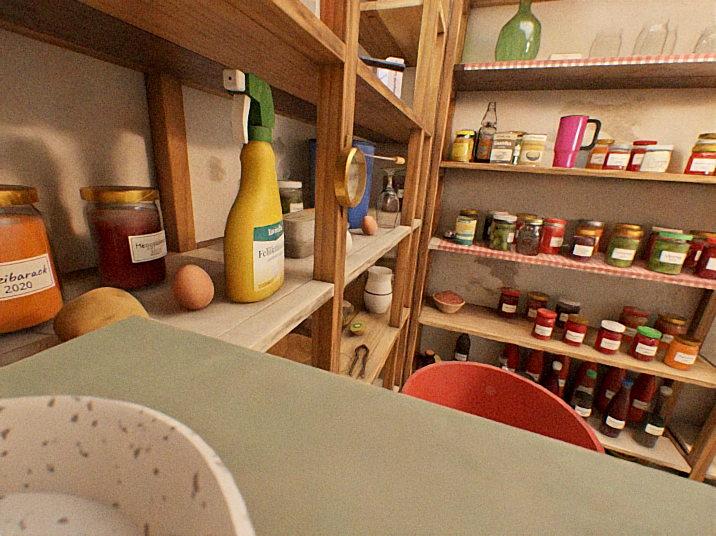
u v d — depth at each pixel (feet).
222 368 0.381
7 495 0.209
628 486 0.266
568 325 4.041
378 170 5.197
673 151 3.858
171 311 1.208
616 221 4.243
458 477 0.264
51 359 0.377
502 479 0.265
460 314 4.776
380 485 0.253
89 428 0.219
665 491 0.264
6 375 0.346
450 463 0.276
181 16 0.976
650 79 3.444
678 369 3.705
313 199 3.046
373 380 2.901
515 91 4.262
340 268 1.646
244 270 1.255
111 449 0.214
